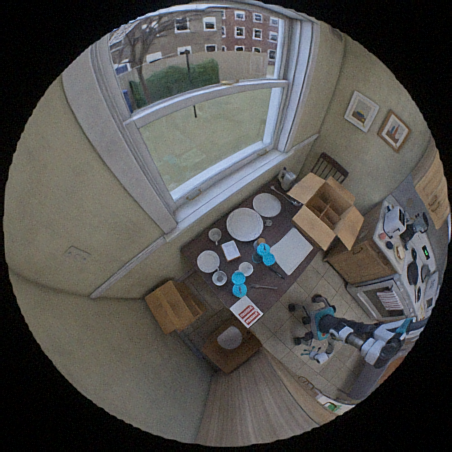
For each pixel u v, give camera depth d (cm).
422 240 63.9
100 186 35.3
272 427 15.7
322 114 102.8
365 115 73.0
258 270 93.9
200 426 27.4
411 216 76.4
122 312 79.4
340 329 56.9
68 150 21.0
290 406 25.6
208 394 67.1
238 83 50.1
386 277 86.4
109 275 64.6
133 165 38.1
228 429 21.7
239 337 129.6
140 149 44.7
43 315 19.6
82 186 30.4
